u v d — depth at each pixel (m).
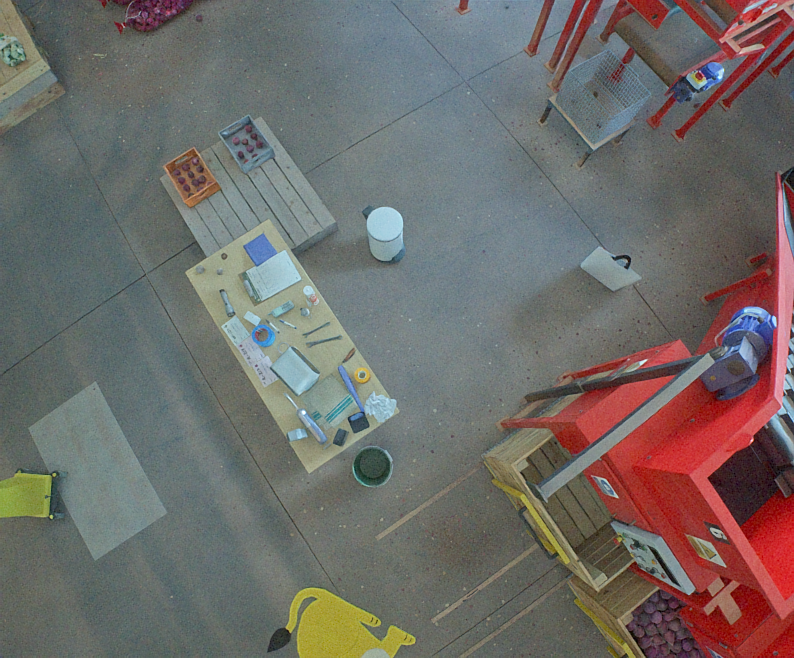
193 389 3.407
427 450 3.319
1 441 3.333
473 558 3.177
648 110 3.849
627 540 2.075
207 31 4.024
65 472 3.276
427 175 3.721
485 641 3.065
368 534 3.213
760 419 1.377
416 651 3.060
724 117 3.846
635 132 3.804
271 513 3.241
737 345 1.739
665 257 3.587
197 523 3.227
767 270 2.836
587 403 2.109
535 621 3.091
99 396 3.398
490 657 3.048
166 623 3.094
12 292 3.559
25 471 3.222
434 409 3.373
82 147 3.804
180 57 3.970
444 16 4.036
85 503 3.249
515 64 3.931
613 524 2.144
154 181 3.730
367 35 3.994
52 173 3.760
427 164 3.740
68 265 3.598
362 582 3.151
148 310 3.522
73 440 3.336
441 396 3.391
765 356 1.834
